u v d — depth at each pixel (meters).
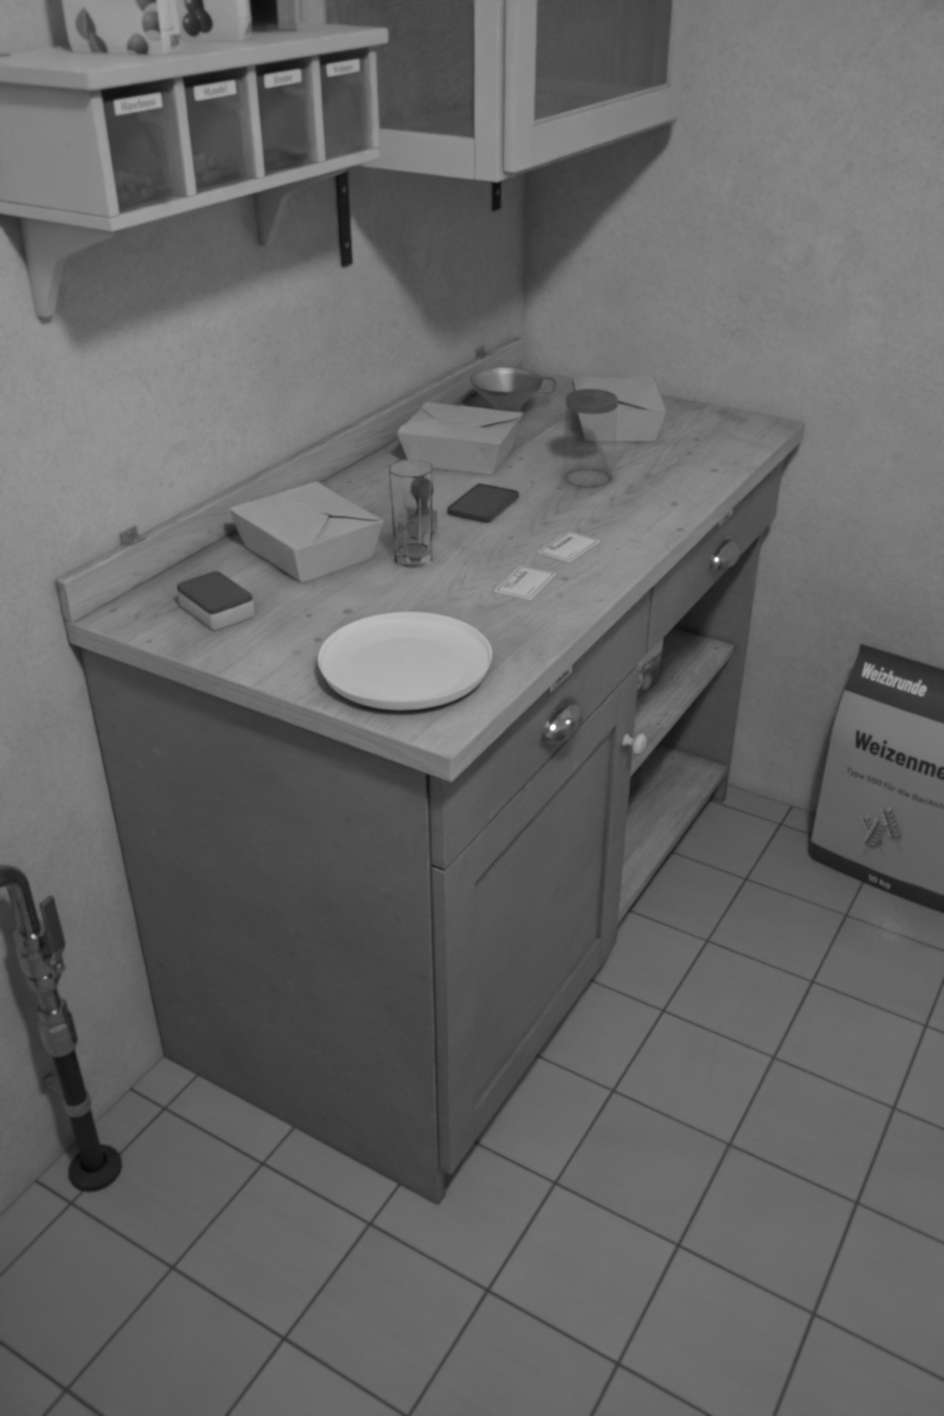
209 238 1.650
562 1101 2.027
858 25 1.907
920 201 1.980
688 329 2.284
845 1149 1.950
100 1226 1.838
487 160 1.636
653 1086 2.052
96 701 1.693
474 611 1.634
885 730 2.291
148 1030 2.047
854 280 2.090
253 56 1.361
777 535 2.391
